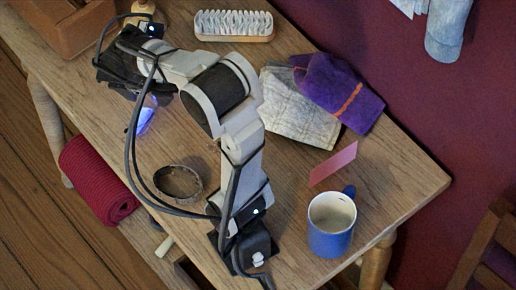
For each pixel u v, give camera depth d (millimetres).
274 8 2052
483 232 1722
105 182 2393
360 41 1889
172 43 2006
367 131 1910
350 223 1774
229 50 1999
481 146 1754
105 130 1906
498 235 1716
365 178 1861
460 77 1687
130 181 1517
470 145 1782
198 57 1480
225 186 1605
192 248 1789
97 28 1970
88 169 2413
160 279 2583
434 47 1535
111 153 1882
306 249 1790
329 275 1772
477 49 1602
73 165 2437
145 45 1566
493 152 1734
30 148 2770
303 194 1844
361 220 1819
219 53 1995
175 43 2006
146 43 1569
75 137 2449
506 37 1522
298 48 2002
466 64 1651
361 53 1912
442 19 1481
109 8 1955
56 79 1963
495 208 1683
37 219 2663
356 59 1940
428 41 1542
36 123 2810
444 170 1907
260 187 1660
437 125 1836
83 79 1963
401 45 1781
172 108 1932
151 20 1742
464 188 1884
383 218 1821
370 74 1929
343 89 1909
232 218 1648
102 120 1917
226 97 1439
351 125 1892
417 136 1918
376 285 2215
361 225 1814
